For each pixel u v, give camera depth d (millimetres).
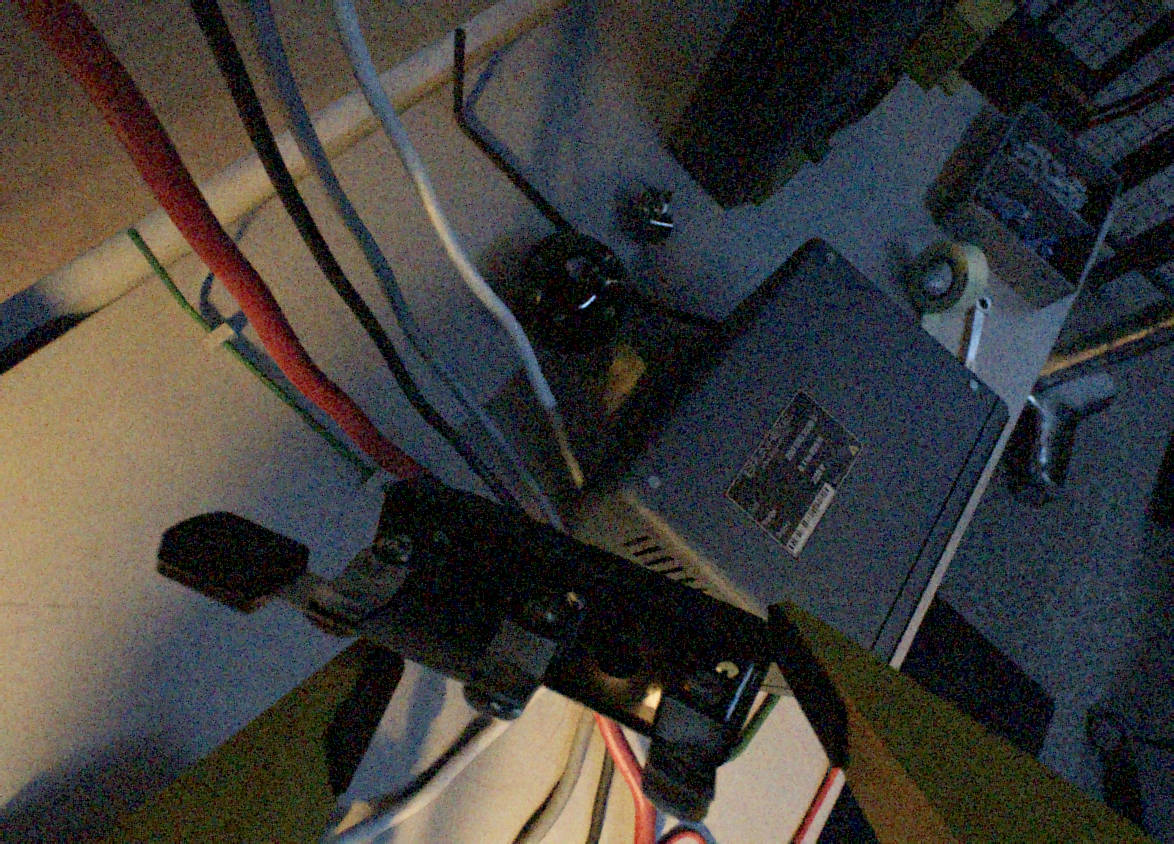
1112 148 2107
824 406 305
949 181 561
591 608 122
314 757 86
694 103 435
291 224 380
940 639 1327
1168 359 1835
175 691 292
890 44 397
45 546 296
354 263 383
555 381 394
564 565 123
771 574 269
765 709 359
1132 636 1474
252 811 72
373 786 301
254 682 301
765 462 286
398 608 121
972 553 1425
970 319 509
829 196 514
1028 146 578
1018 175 547
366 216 395
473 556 128
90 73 137
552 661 120
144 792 277
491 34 559
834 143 536
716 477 277
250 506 325
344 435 349
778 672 292
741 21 376
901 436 312
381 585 116
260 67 288
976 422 329
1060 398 1514
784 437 293
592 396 398
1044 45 1051
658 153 478
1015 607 1410
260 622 310
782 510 280
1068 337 1746
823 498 288
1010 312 528
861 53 352
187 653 298
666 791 94
